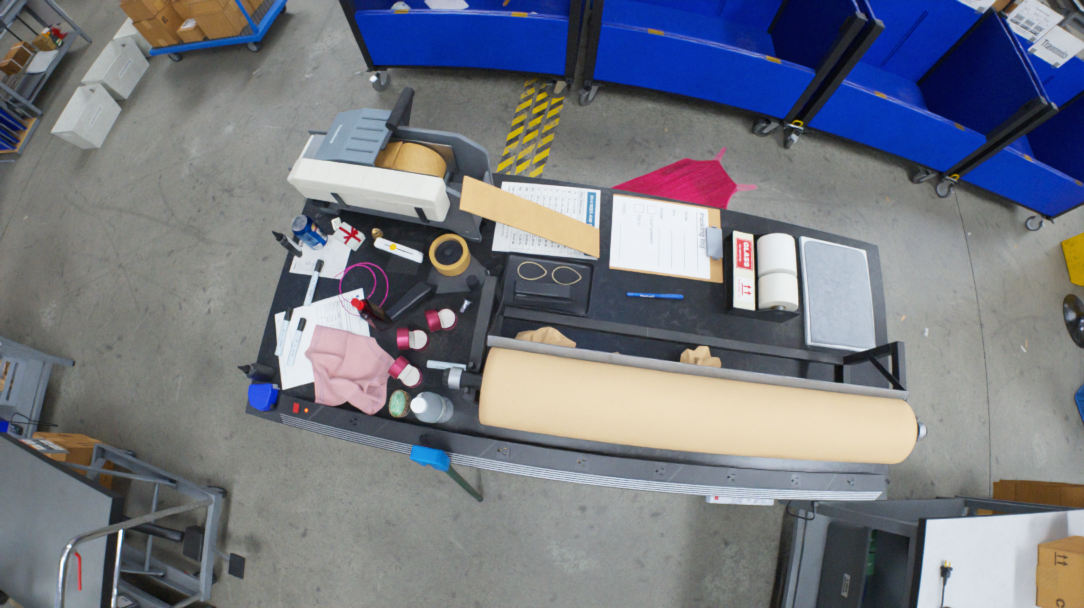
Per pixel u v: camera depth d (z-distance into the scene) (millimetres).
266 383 1002
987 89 1610
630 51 1830
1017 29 1510
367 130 840
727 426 693
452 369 752
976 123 1717
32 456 1007
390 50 1987
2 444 1010
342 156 822
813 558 1459
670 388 716
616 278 1083
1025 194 1860
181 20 2252
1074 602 648
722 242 1114
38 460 1005
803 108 1982
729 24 2216
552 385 710
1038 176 1685
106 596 919
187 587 1421
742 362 1025
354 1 1753
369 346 1029
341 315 1052
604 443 974
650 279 1083
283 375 1008
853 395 737
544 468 918
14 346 1666
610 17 2195
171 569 1439
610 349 1034
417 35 1879
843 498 907
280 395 994
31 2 2143
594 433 719
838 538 1394
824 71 1637
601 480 922
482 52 1967
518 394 706
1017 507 1201
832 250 1094
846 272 1075
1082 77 1540
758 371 1019
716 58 1755
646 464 917
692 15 2226
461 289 1070
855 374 1015
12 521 934
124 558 1416
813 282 1066
